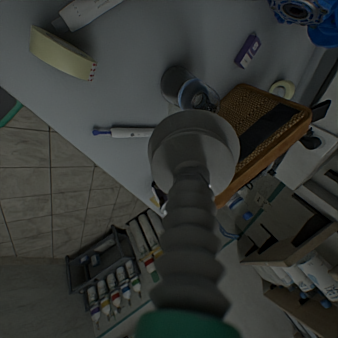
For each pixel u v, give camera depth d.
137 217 2.462
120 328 1.908
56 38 0.150
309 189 0.620
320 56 0.387
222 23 0.236
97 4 0.150
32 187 1.222
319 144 0.443
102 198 1.733
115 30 0.181
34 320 1.495
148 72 0.231
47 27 0.155
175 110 0.304
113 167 0.324
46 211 1.458
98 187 1.585
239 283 1.824
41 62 0.169
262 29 0.278
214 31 0.238
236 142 0.067
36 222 1.488
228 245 2.052
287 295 1.307
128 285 2.035
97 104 0.226
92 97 0.216
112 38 0.185
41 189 1.274
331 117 0.397
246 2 0.233
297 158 0.560
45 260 1.941
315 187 0.618
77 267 2.311
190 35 0.225
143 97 0.253
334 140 0.413
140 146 0.322
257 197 1.145
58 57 0.135
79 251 2.286
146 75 0.232
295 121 0.241
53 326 1.604
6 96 0.628
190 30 0.221
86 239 2.154
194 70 0.266
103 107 0.233
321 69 0.400
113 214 2.066
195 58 0.252
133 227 2.359
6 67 0.159
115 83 0.219
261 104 0.287
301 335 1.422
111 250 2.443
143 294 2.026
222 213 2.280
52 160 1.155
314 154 0.495
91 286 2.100
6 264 1.560
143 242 2.219
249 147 0.257
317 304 0.953
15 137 0.943
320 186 0.615
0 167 1.014
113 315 1.868
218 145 0.055
